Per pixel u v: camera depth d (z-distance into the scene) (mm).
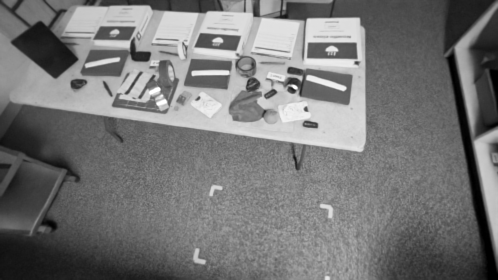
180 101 1161
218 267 1531
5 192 1655
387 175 1690
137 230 1661
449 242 1494
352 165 1738
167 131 1966
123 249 1617
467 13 2250
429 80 1983
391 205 1607
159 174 1818
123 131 1997
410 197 1619
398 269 1455
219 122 1115
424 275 1433
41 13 2161
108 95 1227
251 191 1714
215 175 1783
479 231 1507
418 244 1502
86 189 1812
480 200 1552
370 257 1492
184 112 1151
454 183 1635
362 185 1675
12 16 1961
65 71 1317
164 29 1395
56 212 1756
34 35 1121
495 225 1408
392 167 1711
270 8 1974
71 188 1824
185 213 1685
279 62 1217
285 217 1625
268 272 1499
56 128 2058
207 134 1928
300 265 1502
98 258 1605
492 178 1516
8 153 1332
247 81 1188
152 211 1707
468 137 1727
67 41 1414
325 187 1688
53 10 2239
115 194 1779
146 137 1957
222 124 1109
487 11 1667
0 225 1563
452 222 1539
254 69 1178
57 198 1799
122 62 1280
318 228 1582
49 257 1631
